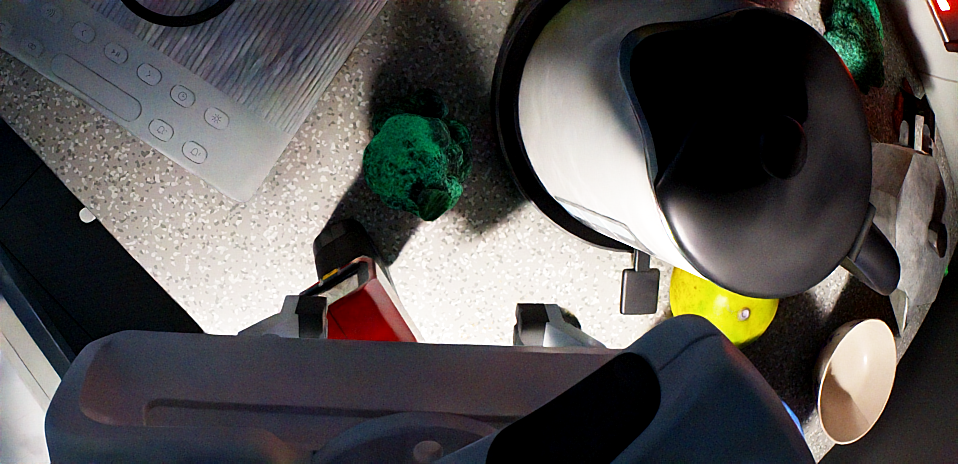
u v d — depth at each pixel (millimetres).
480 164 494
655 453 99
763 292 280
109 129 513
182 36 403
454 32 474
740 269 277
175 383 220
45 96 511
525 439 121
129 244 532
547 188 449
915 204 311
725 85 259
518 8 466
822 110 250
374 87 489
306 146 503
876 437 499
